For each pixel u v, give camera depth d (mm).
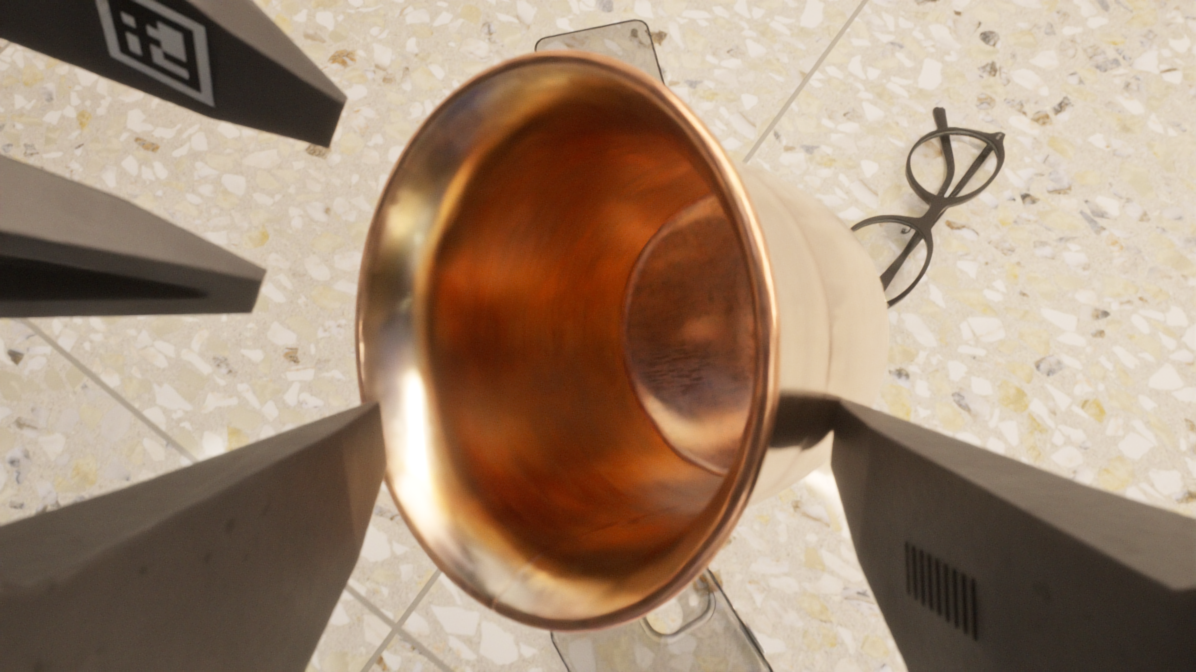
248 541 75
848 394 106
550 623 92
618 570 93
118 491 71
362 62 455
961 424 372
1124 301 388
